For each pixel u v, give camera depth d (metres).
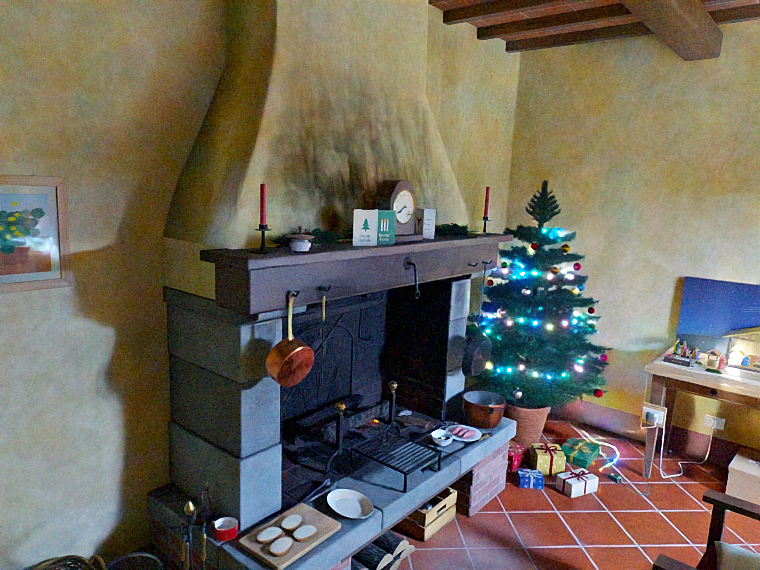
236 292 1.904
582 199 4.221
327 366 3.069
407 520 2.903
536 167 4.426
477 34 3.888
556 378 3.588
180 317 2.285
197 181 2.226
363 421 2.926
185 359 2.298
